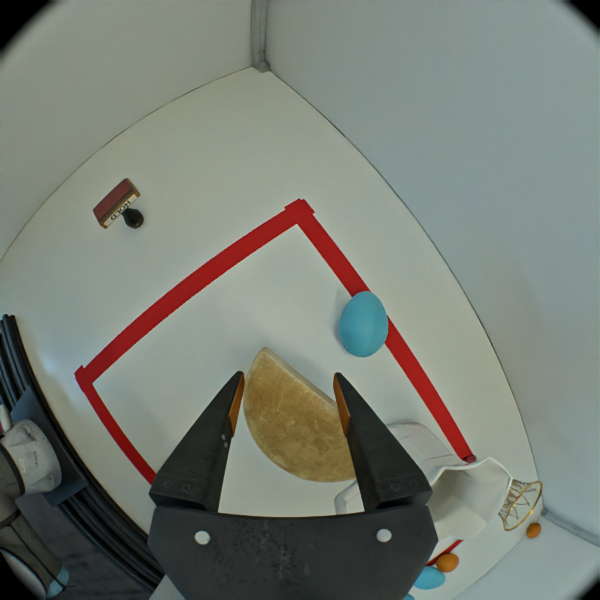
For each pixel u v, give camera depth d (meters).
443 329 0.350
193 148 0.326
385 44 0.175
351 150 0.359
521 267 0.236
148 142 0.316
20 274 0.260
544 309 0.229
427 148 0.253
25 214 0.252
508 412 0.358
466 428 0.343
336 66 0.253
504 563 0.311
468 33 0.101
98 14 0.081
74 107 0.190
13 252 0.258
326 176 0.348
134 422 0.278
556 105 0.091
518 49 0.079
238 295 0.316
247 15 0.227
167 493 0.080
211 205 0.322
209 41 0.248
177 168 0.320
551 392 0.265
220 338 0.308
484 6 0.065
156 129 0.320
